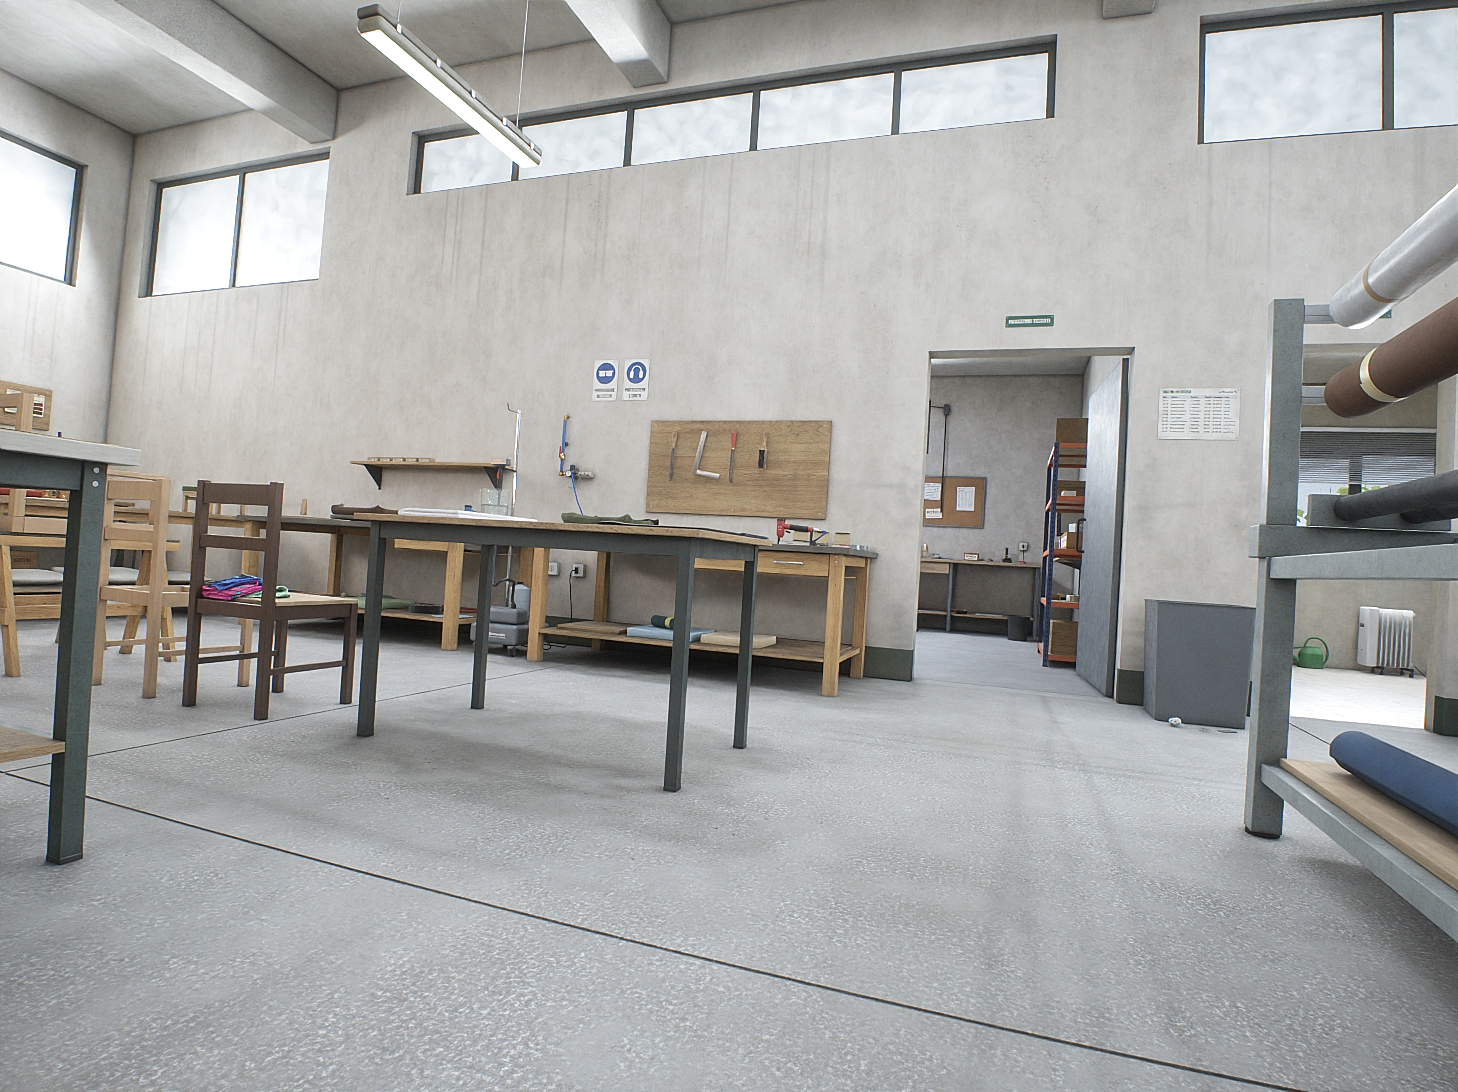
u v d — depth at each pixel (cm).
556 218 599.4
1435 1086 108.1
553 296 597.2
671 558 555.8
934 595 998.9
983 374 984.8
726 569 445.2
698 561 451.0
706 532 235.7
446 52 620.2
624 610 566.4
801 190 534.7
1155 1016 125.2
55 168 716.9
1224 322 446.2
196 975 119.4
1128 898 173.1
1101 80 473.1
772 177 542.1
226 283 732.8
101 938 127.5
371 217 661.6
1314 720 432.5
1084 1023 122.4
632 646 563.1
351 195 670.4
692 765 265.7
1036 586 904.8
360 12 327.6
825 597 517.9
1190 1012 126.7
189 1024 107.1
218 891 148.4
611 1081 102.6
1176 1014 126.0
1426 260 165.6
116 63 649.1
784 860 185.3
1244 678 392.4
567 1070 104.3
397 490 639.5
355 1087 97.6
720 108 569.2
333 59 635.3
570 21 575.6
